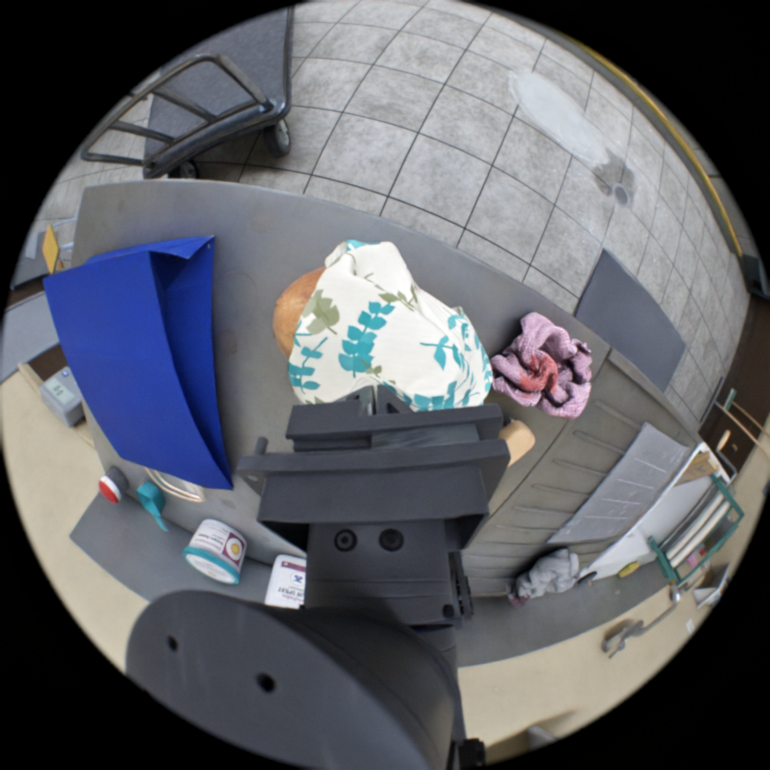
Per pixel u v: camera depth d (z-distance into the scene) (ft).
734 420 3.308
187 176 2.247
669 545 1.913
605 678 0.820
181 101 0.843
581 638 1.373
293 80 1.919
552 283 3.385
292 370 0.561
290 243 0.679
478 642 1.355
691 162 1.430
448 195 2.905
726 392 3.999
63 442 1.113
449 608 0.226
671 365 3.918
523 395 0.807
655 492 1.331
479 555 1.433
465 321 0.604
